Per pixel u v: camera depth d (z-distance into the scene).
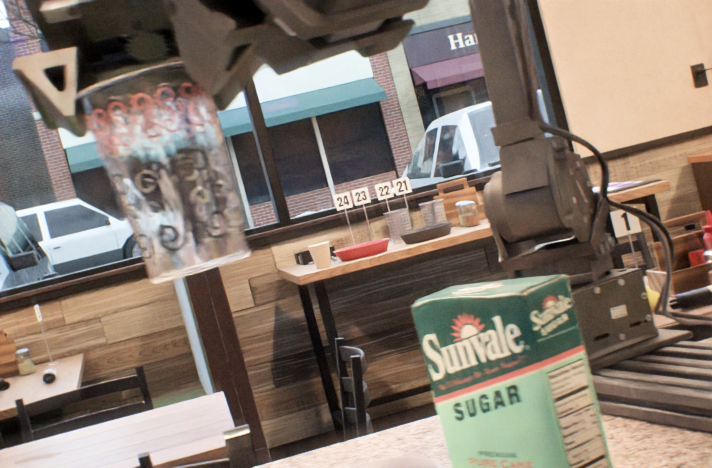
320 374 5.660
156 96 0.566
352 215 5.744
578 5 5.953
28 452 3.379
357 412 3.102
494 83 1.133
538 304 0.672
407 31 0.573
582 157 5.957
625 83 6.003
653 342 1.134
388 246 5.391
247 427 1.400
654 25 6.025
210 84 0.530
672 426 0.982
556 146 1.122
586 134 5.972
